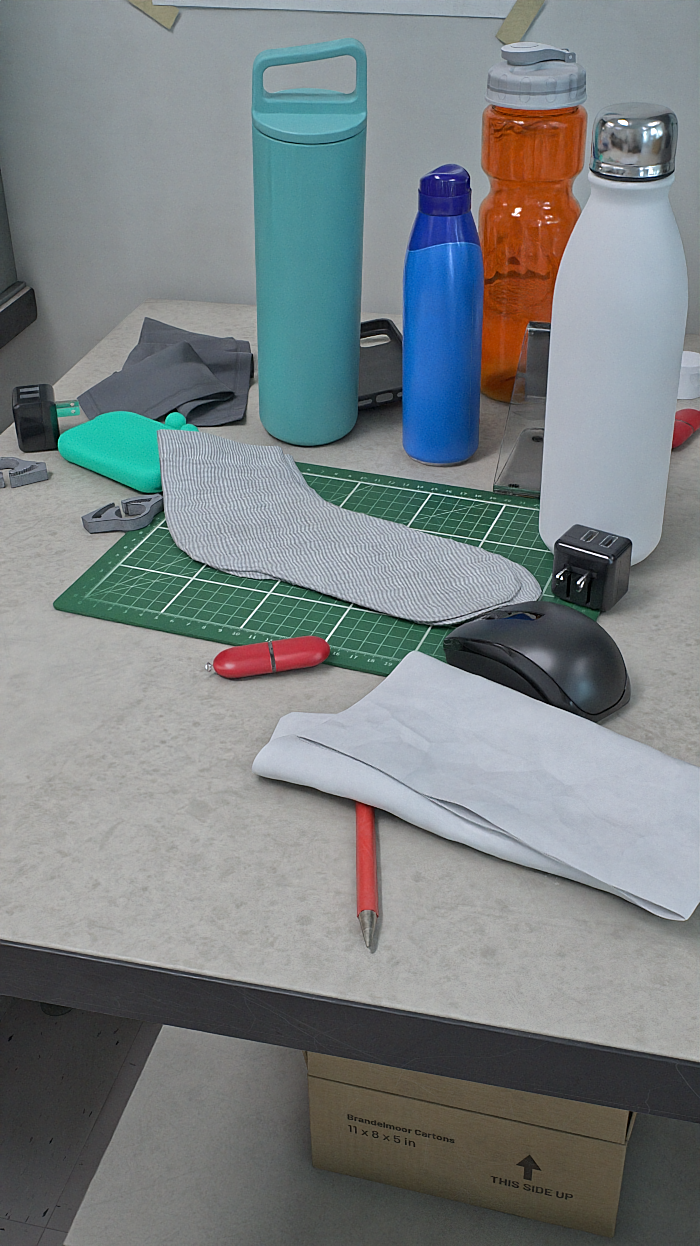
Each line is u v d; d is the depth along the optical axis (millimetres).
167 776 664
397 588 790
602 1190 1182
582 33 1053
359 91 827
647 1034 526
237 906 588
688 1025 529
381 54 1096
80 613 787
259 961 562
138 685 728
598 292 718
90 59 1155
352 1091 1205
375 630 764
